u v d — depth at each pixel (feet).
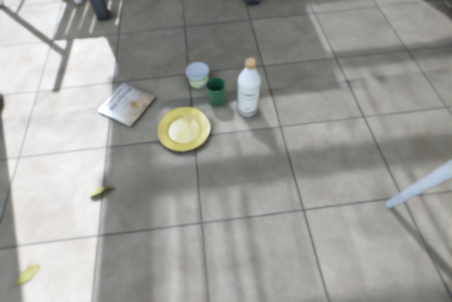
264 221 3.031
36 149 3.594
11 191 3.307
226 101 3.889
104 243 2.966
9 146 3.631
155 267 2.830
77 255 2.913
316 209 3.078
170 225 3.042
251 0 4.914
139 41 4.593
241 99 3.490
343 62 4.199
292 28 4.633
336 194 3.157
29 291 2.757
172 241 2.955
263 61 4.261
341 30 4.570
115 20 4.902
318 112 3.743
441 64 4.113
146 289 2.730
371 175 3.260
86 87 4.114
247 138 3.573
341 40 4.448
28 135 3.710
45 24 4.911
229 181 3.282
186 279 2.764
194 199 3.184
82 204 3.195
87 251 2.930
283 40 4.489
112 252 2.917
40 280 2.803
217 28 4.693
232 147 3.513
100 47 4.553
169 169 3.386
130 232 3.017
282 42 4.466
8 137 3.705
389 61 4.180
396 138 3.501
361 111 3.729
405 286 2.673
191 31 4.676
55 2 5.240
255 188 3.227
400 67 4.111
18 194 3.284
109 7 5.104
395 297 2.629
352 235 2.925
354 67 4.140
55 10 5.113
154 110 3.851
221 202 3.156
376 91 3.895
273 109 3.792
